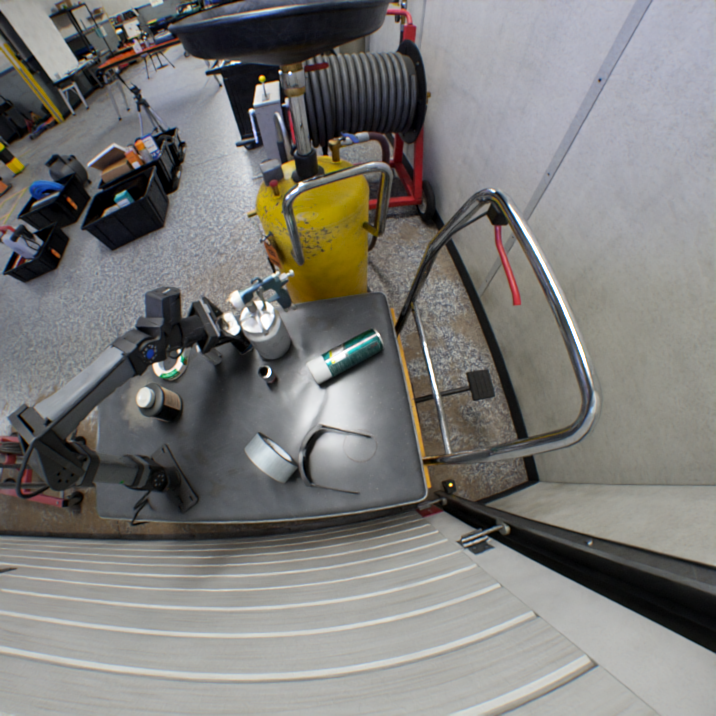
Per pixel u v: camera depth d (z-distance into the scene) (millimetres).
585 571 270
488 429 1203
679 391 418
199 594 439
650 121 324
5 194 2186
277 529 1046
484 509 621
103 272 1520
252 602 409
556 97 508
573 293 718
